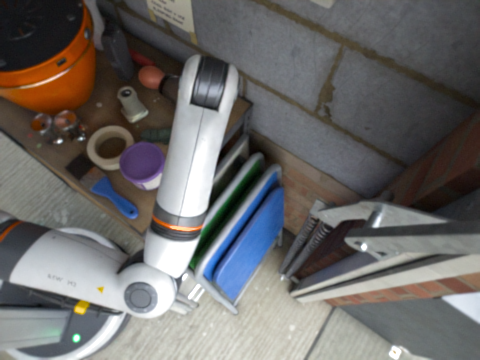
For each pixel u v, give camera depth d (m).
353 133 0.742
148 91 0.902
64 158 0.817
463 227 0.314
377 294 0.989
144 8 0.857
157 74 0.860
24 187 1.748
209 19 0.736
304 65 0.670
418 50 0.502
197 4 0.722
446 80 0.512
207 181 0.449
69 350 1.206
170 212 0.441
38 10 0.691
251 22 0.666
